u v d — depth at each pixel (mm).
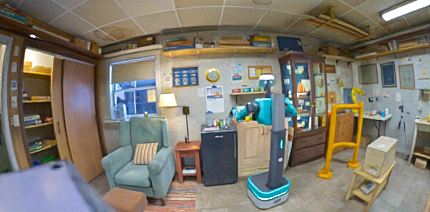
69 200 188
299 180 1632
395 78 1096
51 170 279
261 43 2059
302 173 1785
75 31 1371
